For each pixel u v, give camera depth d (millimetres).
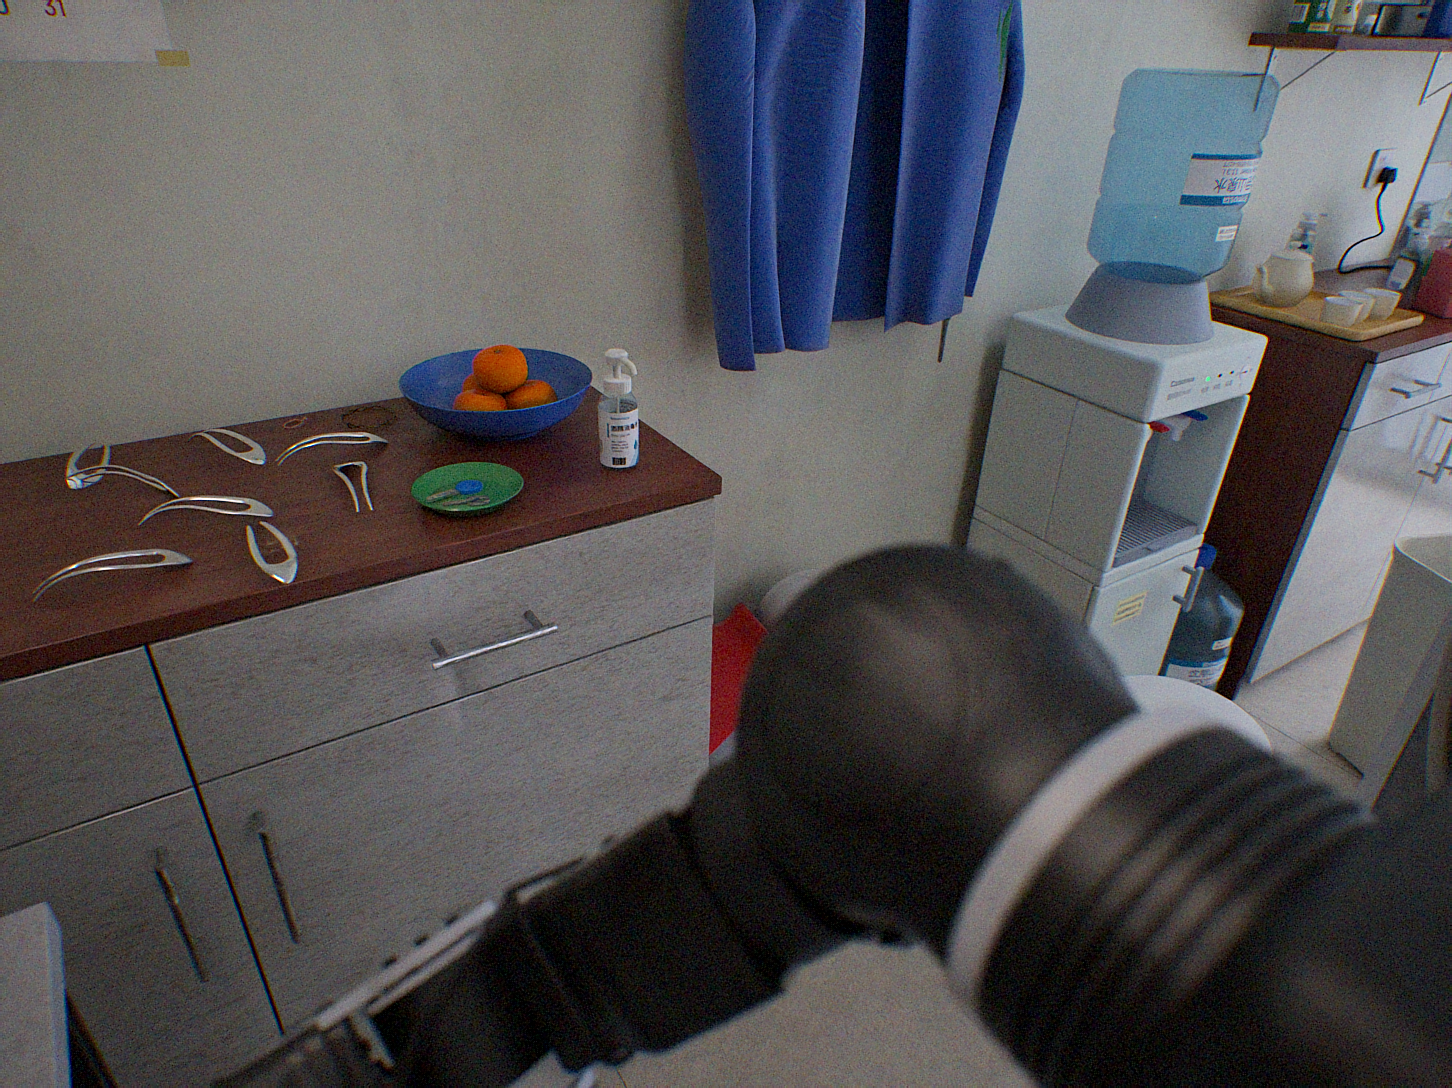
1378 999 129
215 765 836
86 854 807
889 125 1396
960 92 1338
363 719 899
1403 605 1799
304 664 840
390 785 952
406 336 1177
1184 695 1478
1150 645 1908
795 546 1741
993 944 205
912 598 241
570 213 1222
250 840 890
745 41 1130
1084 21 1557
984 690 219
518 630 953
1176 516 1826
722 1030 1424
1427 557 1871
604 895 290
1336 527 1988
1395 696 1842
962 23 1296
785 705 254
